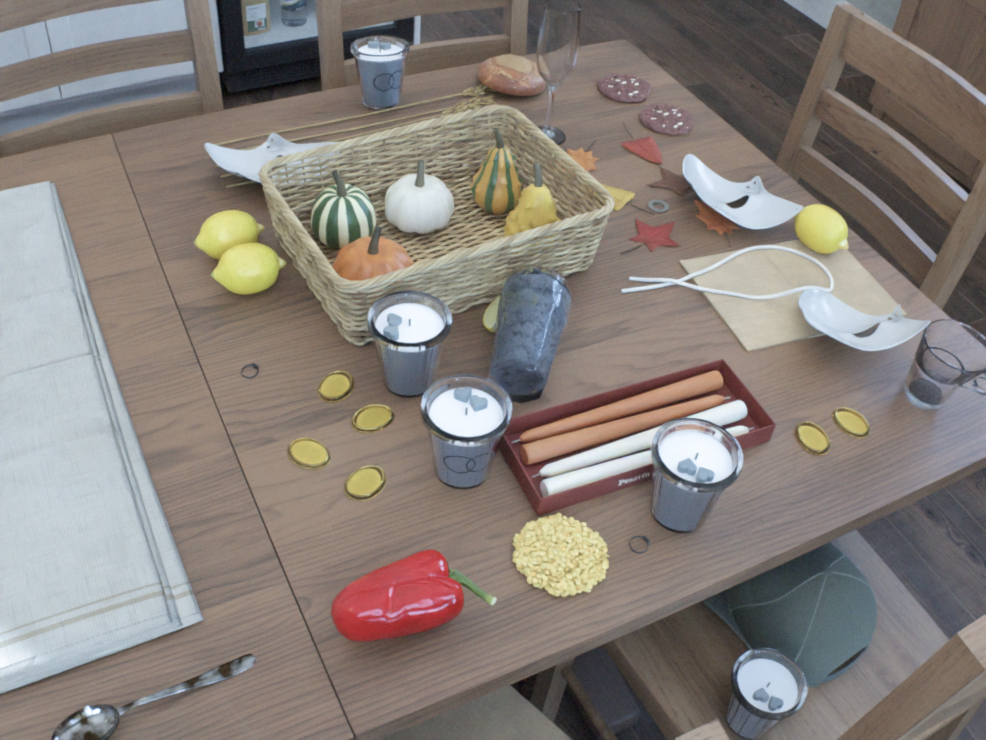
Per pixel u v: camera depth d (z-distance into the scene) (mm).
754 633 1224
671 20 3587
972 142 1353
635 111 1578
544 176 1424
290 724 818
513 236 1136
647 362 1163
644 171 1453
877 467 1071
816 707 1190
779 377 1162
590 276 1269
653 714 1240
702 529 996
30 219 1261
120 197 1322
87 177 1351
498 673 867
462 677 862
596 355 1166
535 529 969
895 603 1307
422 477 1018
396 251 1159
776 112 3154
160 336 1136
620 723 1596
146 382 1084
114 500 956
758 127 3073
